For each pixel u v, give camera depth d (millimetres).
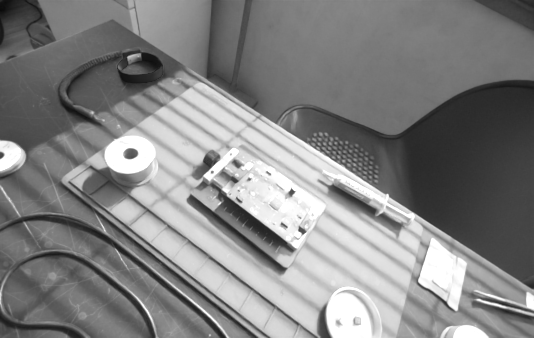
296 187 340
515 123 569
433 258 370
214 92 447
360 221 376
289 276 313
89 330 249
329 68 931
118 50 453
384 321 310
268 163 384
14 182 303
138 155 317
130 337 253
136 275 281
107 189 320
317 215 346
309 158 416
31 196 299
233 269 303
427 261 365
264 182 345
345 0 768
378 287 330
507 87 599
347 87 941
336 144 816
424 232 394
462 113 679
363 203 394
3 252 266
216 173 343
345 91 956
